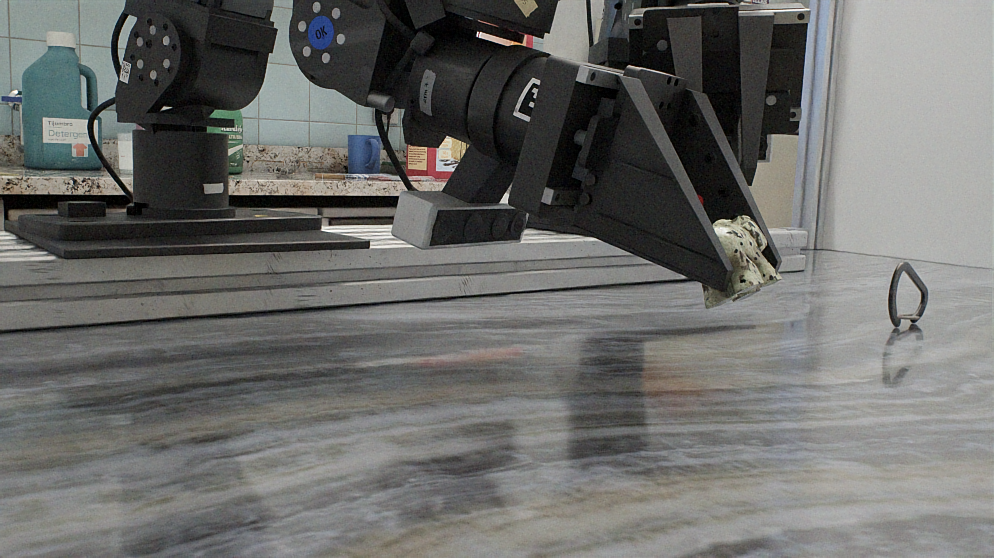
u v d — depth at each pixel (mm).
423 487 286
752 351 514
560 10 3054
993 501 293
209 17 545
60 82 1921
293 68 2497
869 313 666
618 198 414
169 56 553
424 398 390
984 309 707
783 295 742
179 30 550
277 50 2462
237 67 580
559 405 387
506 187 501
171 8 556
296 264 584
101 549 234
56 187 1580
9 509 257
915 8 1062
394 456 314
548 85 408
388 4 472
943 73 1040
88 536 242
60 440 318
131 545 237
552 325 571
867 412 395
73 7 2142
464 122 471
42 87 1903
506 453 322
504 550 243
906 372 476
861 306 699
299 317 565
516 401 391
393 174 2632
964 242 1030
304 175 2211
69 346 462
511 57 457
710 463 320
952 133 1035
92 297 514
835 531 264
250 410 363
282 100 2489
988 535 265
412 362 456
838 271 930
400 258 631
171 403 368
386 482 289
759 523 268
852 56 1128
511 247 688
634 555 243
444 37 486
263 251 554
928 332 597
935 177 1053
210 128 2048
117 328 511
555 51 3063
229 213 608
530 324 571
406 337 517
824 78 1130
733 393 418
